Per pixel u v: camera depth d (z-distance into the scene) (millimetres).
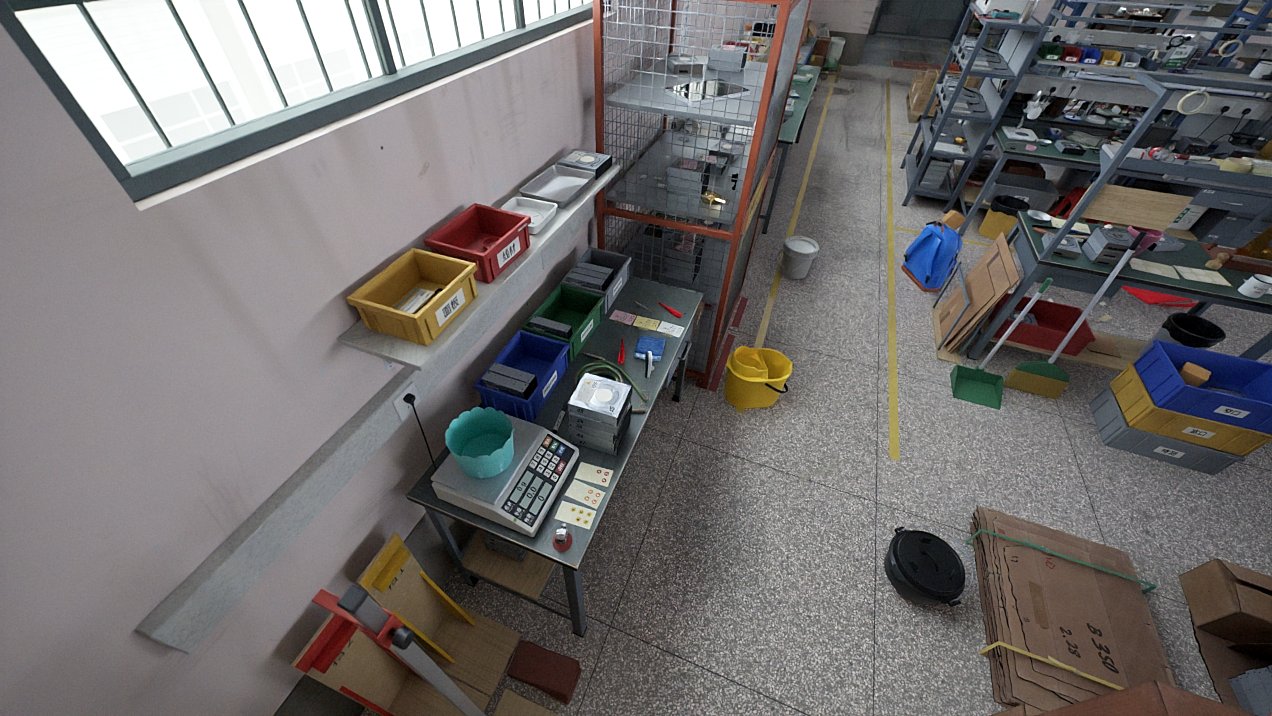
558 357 1768
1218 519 2310
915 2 9978
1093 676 1734
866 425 2679
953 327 2983
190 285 839
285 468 1127
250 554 1049
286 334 1035
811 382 2908
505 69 1480
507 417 1436
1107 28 9381
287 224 971
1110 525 2276
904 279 3718
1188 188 3544
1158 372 2416
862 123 6283
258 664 1212
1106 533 2247
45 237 659
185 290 834
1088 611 1893
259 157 900
